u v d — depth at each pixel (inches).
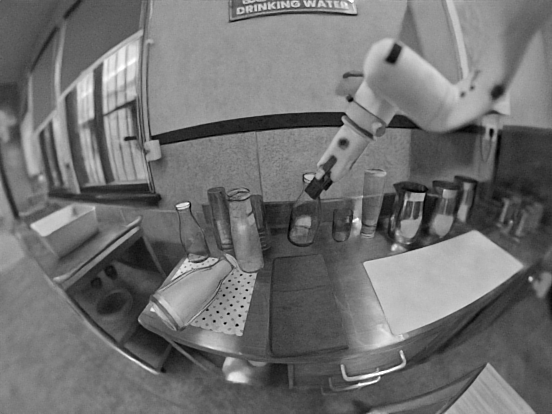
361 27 17.04
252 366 19.88
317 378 9.68
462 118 4.02
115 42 19.16
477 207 17.58
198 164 25.22
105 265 15.97
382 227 21.13
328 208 24.09
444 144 19.81
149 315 9.88
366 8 15.73
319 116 21.50
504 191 15.25
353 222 23.97
